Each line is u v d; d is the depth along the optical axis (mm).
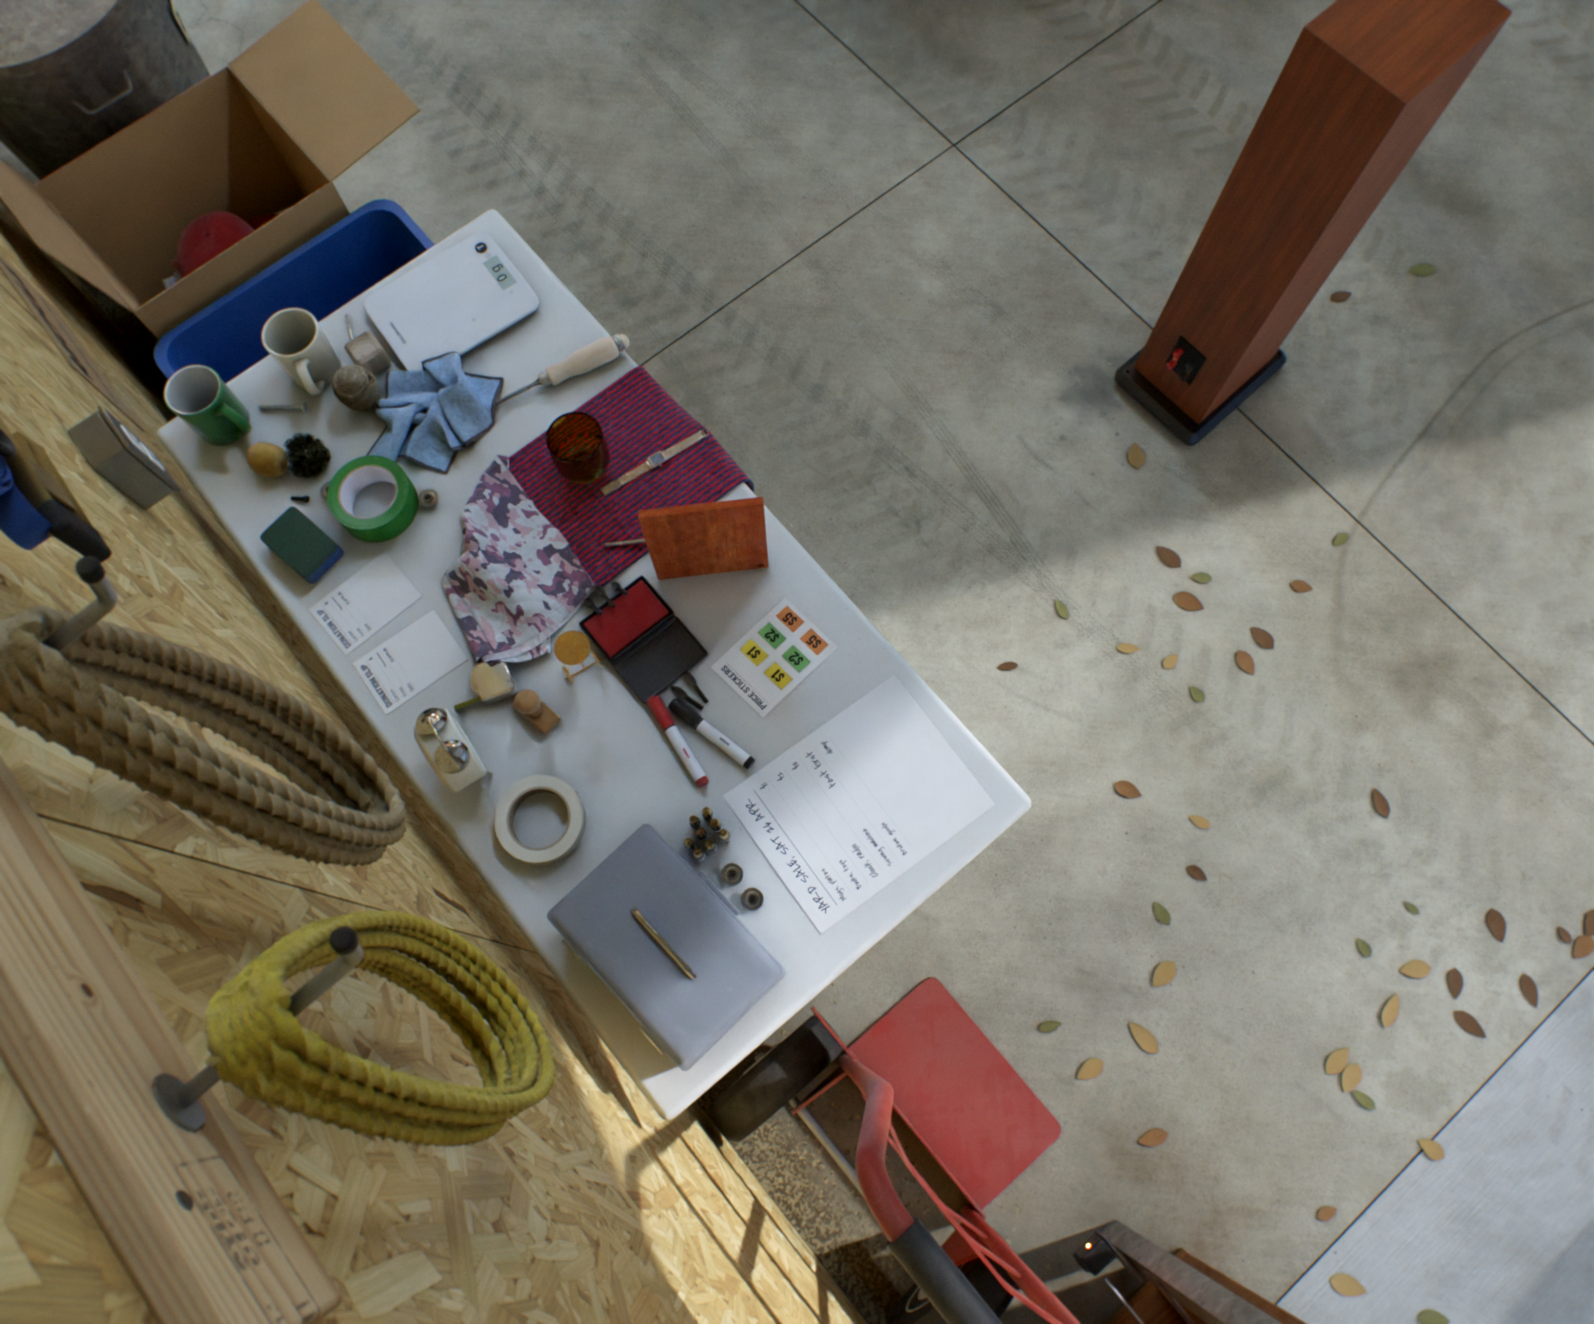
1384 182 1896
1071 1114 2062
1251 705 2293
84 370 1703
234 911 718
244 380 1687
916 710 1527
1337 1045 2094
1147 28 2824
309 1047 452
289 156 2398
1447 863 2195
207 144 2368
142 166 2306
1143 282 2597
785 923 1445
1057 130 2728
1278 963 2140
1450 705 2291
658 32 2825
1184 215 2653
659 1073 1391
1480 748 2263
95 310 2429
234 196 2505
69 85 2136
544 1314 698
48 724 505
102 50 2125
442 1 2860
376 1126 520
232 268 2175
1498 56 2794
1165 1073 2082
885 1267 1987
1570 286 2591
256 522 1617
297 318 1630
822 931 1440
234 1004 450
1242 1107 2063
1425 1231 1998
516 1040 805
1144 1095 2071
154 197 2376
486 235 1741
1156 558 2391
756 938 1376
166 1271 389
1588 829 2213
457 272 1721
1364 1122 2054
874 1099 1076
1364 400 2503
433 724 1393
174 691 696
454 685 1542
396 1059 792
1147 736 2275
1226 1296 1451
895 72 2784
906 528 2414
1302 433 2479
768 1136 2053
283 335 1644
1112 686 2307
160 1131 432
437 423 1626
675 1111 1380
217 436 1624
